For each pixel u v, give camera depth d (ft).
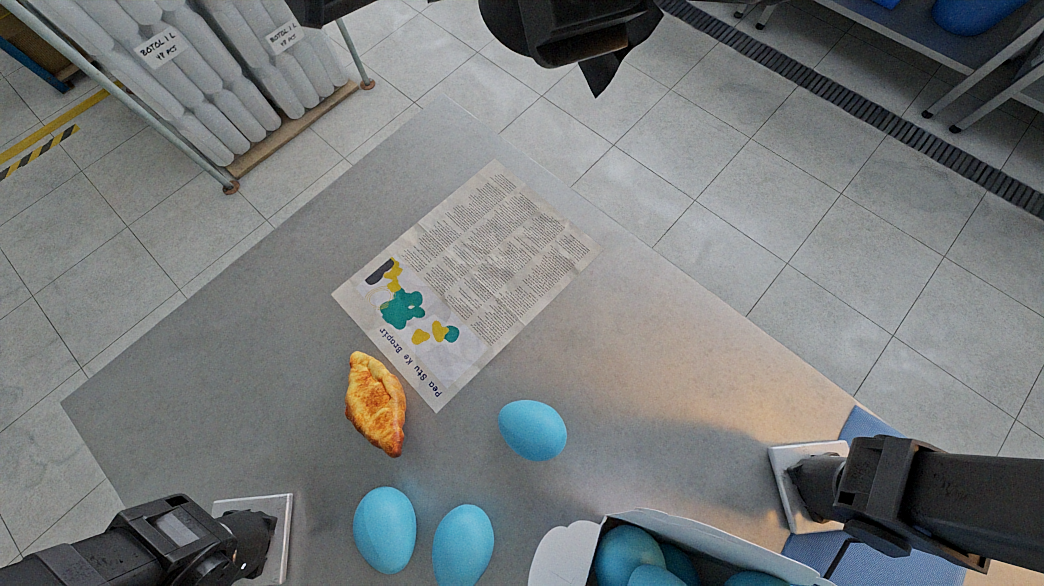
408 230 1.742
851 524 1.008
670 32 5.935
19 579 0.715
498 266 1.671
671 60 5.750
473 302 1.621
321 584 1.312
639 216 4.916
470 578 1.169
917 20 4.980
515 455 1.425
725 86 5.559
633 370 1.513
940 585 1.249
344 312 1.627
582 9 0.309
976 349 4.254
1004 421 4.009
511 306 1.611
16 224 5.157
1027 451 3.911
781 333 4.376
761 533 1.322
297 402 1.512
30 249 5.026
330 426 1.478
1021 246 4.629
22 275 4.906
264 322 1.623
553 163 5.217
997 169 4.982
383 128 5.497
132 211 5.169
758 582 0.925
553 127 5.413
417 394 1.508
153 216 5.134
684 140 5.275
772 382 1.482
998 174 4.997
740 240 4.765
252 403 1.515
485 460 1.423
